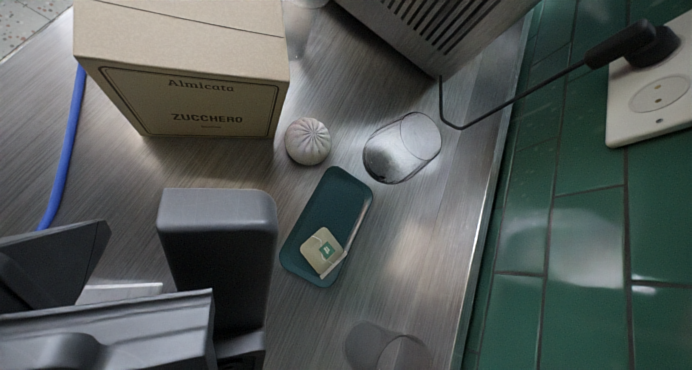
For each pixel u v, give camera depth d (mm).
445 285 370
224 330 77
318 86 436
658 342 202
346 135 436
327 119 428
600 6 425
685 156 242
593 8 436
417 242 444
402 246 431
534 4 366
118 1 215
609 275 244
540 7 576
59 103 298
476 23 409
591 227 275
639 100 285
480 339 319
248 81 248
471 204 407
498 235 371
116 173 303
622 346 217
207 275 55
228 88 254
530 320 281
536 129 407
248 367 94
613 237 256
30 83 293
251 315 75
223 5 250
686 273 208
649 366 200
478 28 415
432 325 355
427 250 446
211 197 50
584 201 293
